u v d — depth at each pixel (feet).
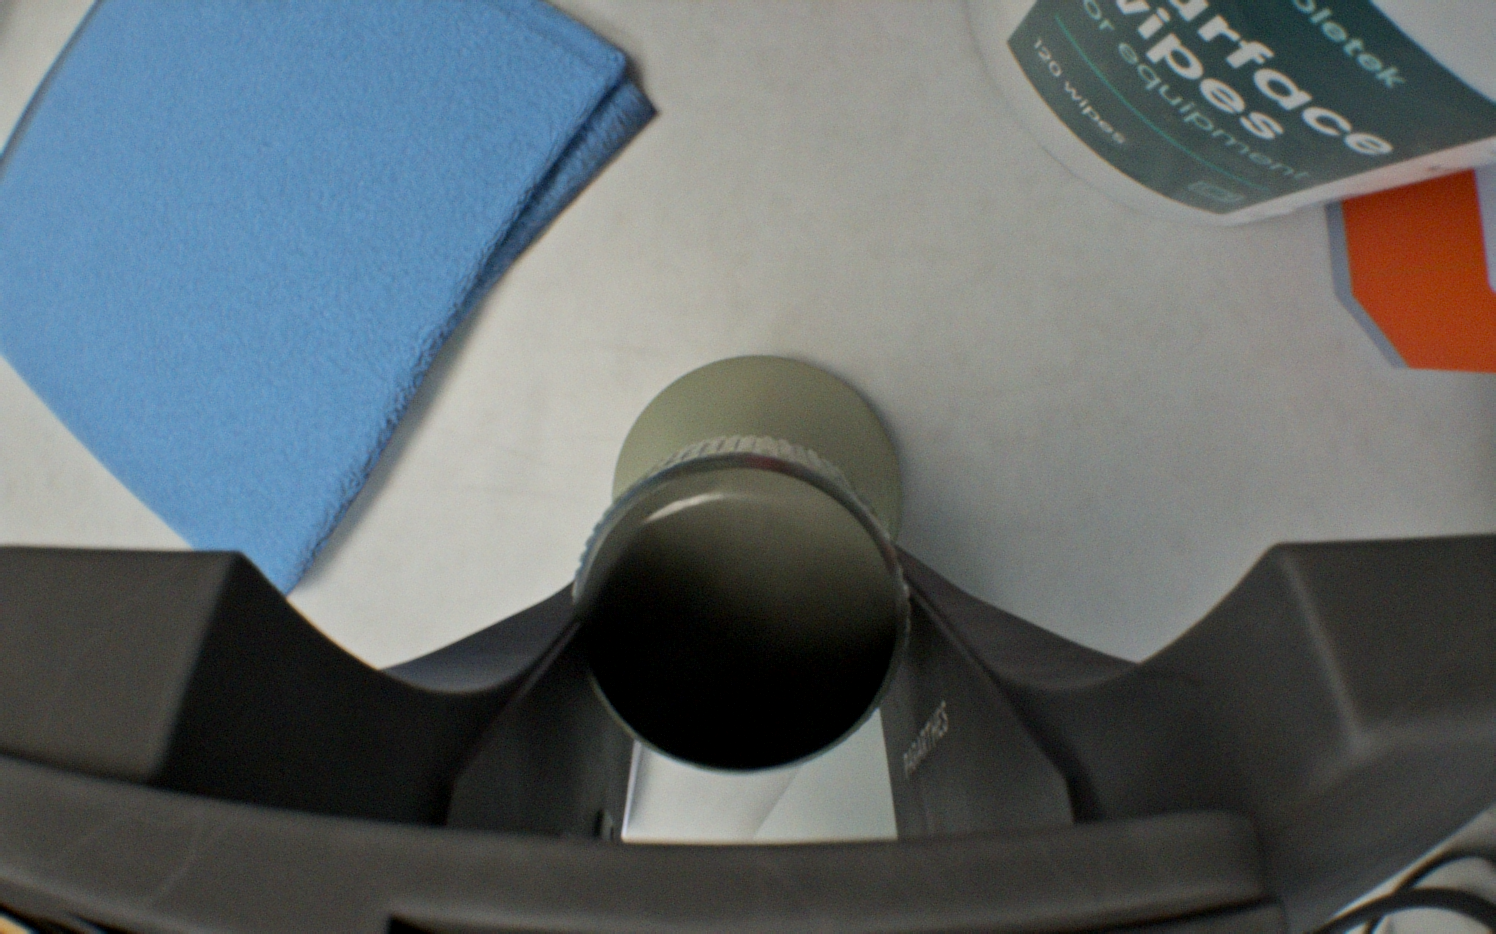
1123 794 0.171
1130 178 0.572
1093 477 0.681
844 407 0.572
